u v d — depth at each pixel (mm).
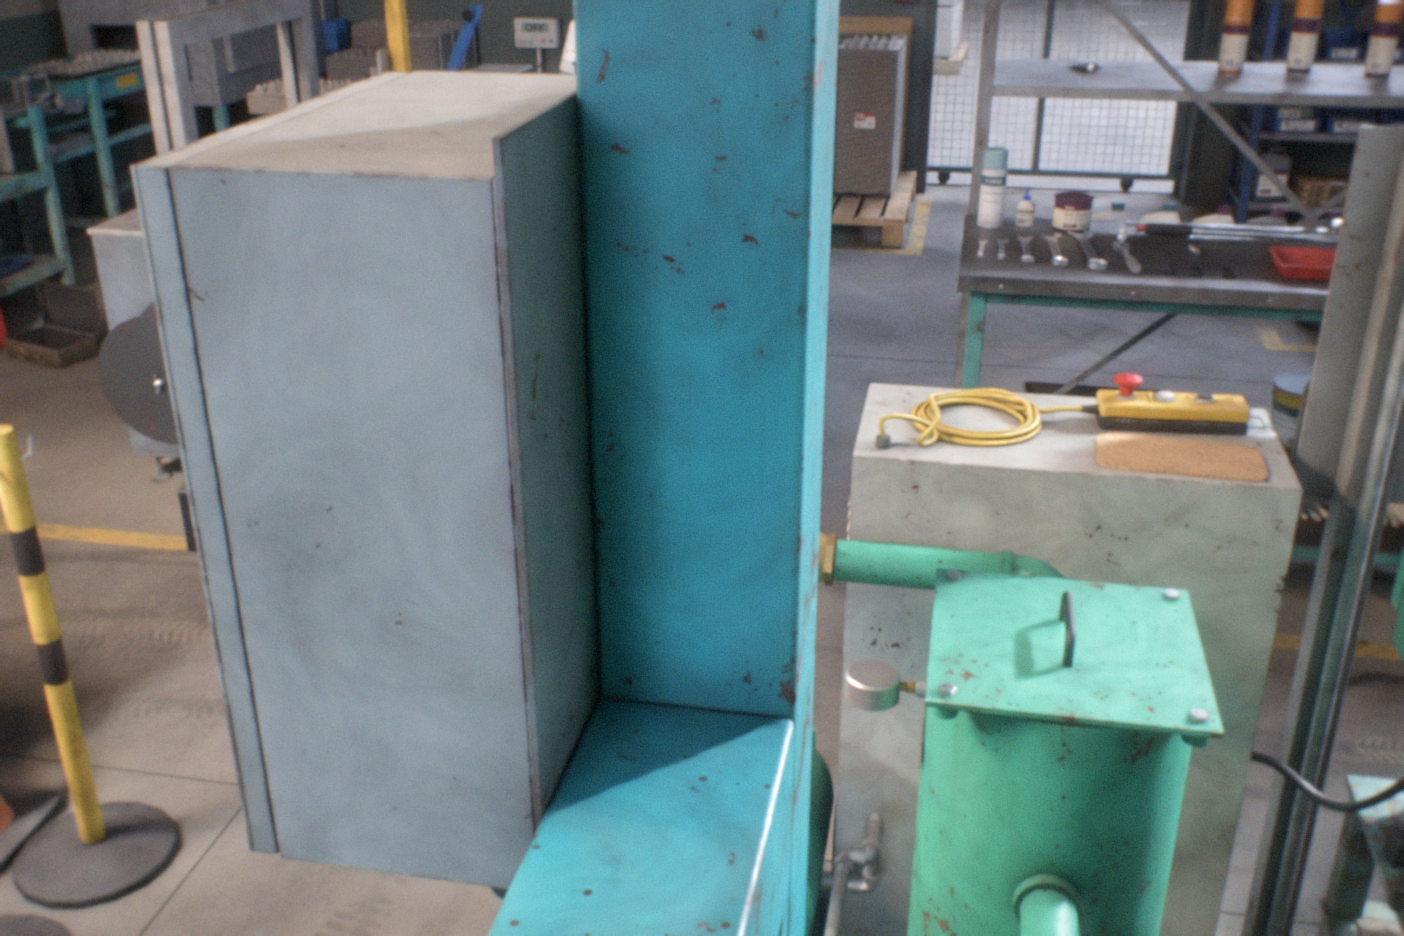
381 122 728
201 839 2717
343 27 7889
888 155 6947
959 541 1958
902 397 2143
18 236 6435
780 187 679
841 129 6947
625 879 678
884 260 6509
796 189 678
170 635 3424
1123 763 1446
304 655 731
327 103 789
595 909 659
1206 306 3209
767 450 739
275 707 749
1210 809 2055
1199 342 5415
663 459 753
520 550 665
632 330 726
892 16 7405
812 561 830
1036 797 1472
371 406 660
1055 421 2051
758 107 665
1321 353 1909
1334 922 2354
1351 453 1902
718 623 789
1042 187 7870
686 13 654
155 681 3234
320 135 695
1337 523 1944
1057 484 1894
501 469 660
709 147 678
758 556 766
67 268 5947
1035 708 1434
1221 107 7264
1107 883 1512
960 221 7182
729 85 664
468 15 5127
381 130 707
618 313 723
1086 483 1885
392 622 710
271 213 630
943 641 1556
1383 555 3368
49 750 2988
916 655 2048
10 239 6748
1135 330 5552
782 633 783
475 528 677
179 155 656
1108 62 4038
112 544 3874
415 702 729
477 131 703
